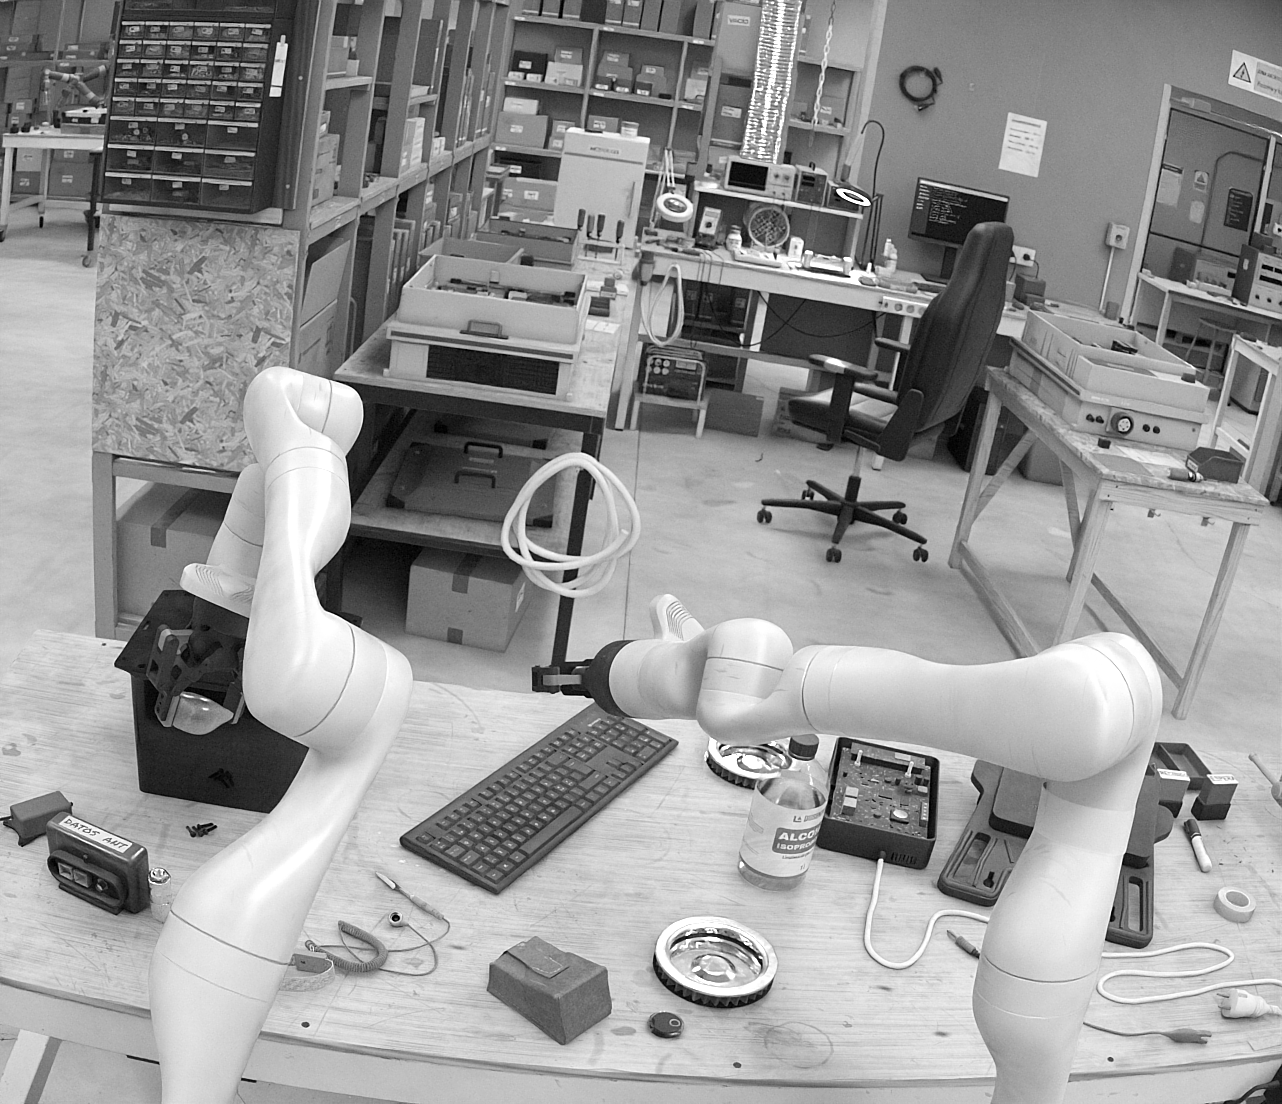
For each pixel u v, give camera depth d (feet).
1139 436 12.946
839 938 4.655
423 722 5.692
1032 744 2.610
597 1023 4.055
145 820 4.641
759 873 4.855
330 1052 3.786
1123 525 18.799
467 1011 4.013
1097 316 19.899
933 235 19.686
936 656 13.476
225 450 9.977
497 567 12.209
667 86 36.861
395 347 10.800
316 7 8.631
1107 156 19.575
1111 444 12.640
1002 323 18.352
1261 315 27.930
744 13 19.760
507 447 14.087
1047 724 2.576
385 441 14.756
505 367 10.862
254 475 3.592
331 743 2.806
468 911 4.511
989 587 14.604
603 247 18.330
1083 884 2.718
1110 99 19.197
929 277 19.938
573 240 16.221
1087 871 2.726
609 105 37.139
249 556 3.620
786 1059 3.995
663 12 34.578
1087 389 12.734
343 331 11.380
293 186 9.158
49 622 11.202
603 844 5.037
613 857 4.964
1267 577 17.650
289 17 8.518
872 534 16.687
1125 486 11.653
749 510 16.832
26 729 5.027
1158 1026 4.265
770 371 24.165
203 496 11.311
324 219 9.793
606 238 18.853
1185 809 5.829
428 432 14.184
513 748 5.609
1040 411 13.429
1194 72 18.887
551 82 35.549
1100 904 2.711
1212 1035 4.212
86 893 4.086
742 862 4.922
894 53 19.146
